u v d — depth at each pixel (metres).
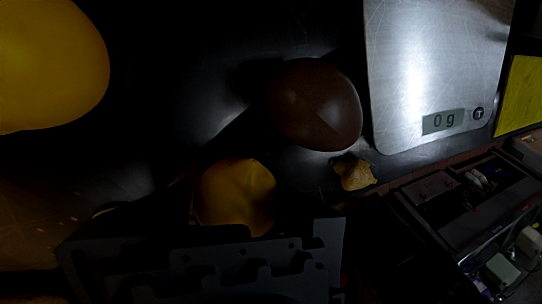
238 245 0.057
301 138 0.107
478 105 0.243
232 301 0.055
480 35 0.173
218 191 0.085
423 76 0.170
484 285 1.606
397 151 0.210
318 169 0.176
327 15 0.100
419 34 0.139
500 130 0.336
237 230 0.063
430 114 0.206
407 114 0.188
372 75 0.140
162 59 0.053
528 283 1.745
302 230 0.104
